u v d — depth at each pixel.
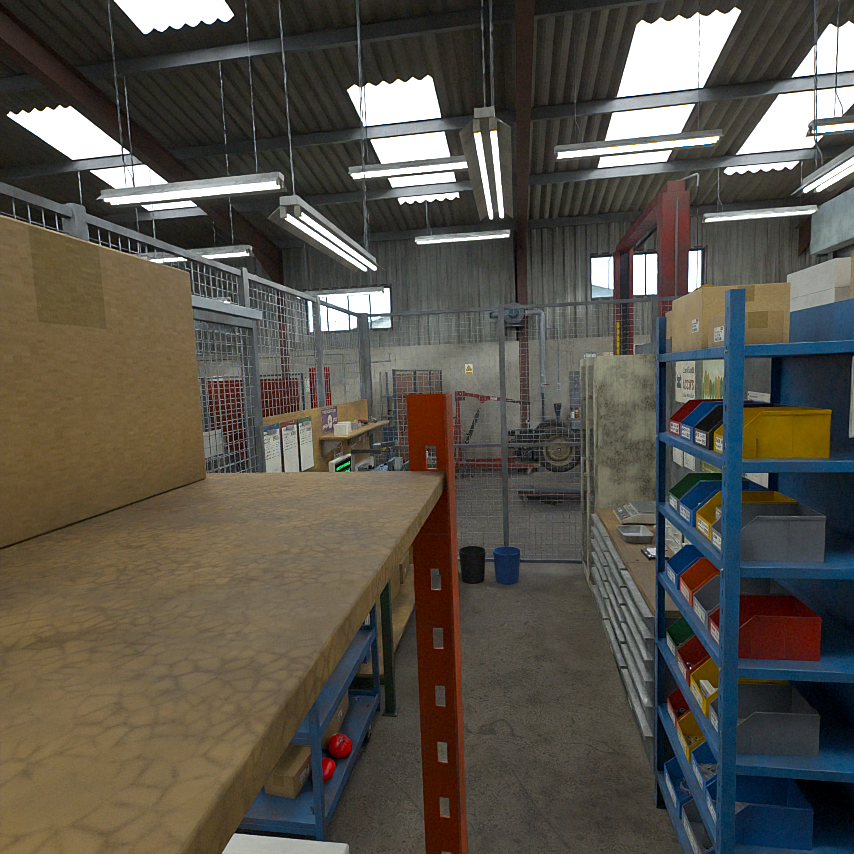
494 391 10.831
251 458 2.949
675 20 5.721
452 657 0.456
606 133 7.637
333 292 9.335
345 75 6.437
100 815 0.098
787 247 9.753
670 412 3.632
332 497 0.353
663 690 2.284
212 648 0.158
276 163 8.313
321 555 0.238
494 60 6.207
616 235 10.199
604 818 2.259
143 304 0.369
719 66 6.362
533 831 2.208
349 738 2.511
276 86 6.627
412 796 2.417
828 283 1.957
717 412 1.773
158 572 0.224
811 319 1.856
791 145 8.067
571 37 5.932
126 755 0.114
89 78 6.165
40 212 9.837
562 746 2.700
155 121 7.234
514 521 6.789
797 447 1.462
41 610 0.190
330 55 6.096
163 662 0.151
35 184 8.885
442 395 0.434
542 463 7.191
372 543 0.252
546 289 10.473
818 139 7.849
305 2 5.390
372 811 2.342
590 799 2.361
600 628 3.909
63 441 0.302
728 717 1.513
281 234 10.952
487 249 10.591
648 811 2.285
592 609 4.223
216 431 2.458
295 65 6.285
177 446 0.403
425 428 0.439
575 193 9.376
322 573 0.216
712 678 1.868
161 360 0.387
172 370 0.399
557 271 10.413
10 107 6.922
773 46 6.056
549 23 5.697
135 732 0.121
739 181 9.098
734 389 1.421
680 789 2.206
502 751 2.681
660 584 2.240
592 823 2.236
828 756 1.546
